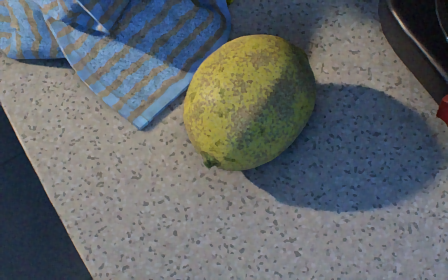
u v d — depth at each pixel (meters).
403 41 0.527
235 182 0.518
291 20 0.577
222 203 0.512
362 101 0.543
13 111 0.551
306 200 0.510
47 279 1.443
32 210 1.510
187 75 0.553
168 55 0.558
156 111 0.541
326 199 0.510
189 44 0.558
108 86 0.550
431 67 0.510
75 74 0.563
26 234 1.487
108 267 0.494
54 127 0.543
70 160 0.531
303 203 0.509
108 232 0.505
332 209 0.507
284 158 0.525
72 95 0.555
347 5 0.582
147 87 0.550
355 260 0.490
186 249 0.498
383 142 0.527
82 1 0.507
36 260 1.461
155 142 0.534
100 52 0.554
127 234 0.504
